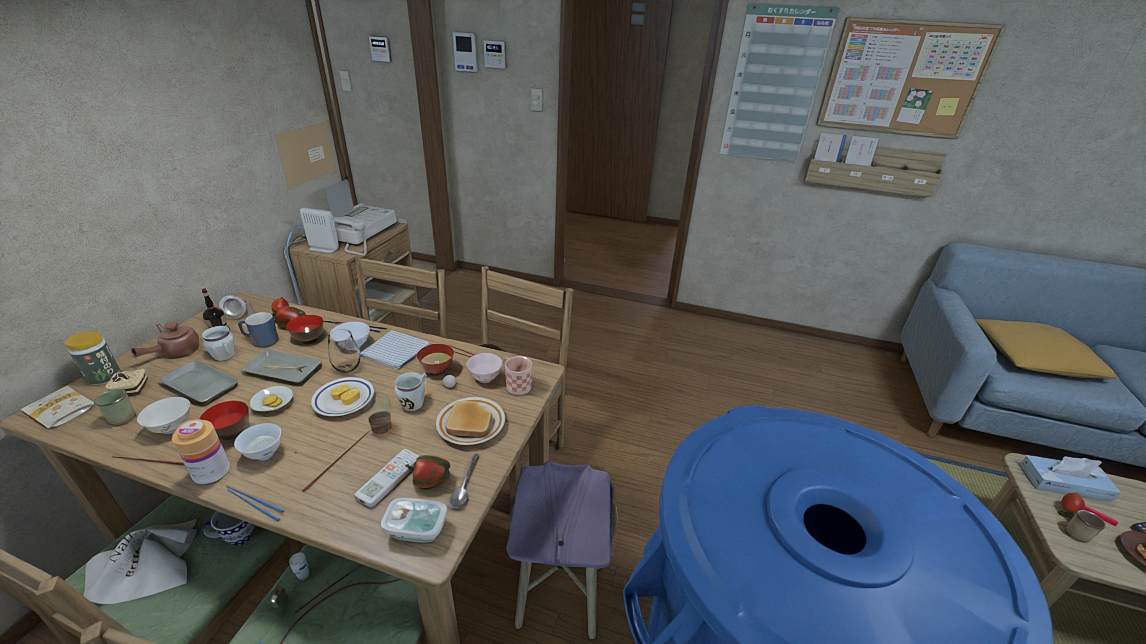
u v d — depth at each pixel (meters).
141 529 1.328
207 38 1.758
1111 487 1.716
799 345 3.106
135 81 1.579
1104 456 2.218
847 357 3.018
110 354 1.530
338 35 3.187
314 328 1.780
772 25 2.469
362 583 1.320
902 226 2.736
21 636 1.582
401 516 1.133
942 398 2.322
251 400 1.464
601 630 1.668
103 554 1.343
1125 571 1.512
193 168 1.802
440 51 3.039
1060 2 2.128
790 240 2.955
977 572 0.953
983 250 2.544
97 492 1.573
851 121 2.557
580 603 1.739
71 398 1.448
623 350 2.992
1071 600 1.809
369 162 3.586
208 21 1.750
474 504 1.223
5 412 1.439
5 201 1.351
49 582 0.928
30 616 1.594
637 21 3.911
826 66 2.487
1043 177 2.440
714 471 1.132
